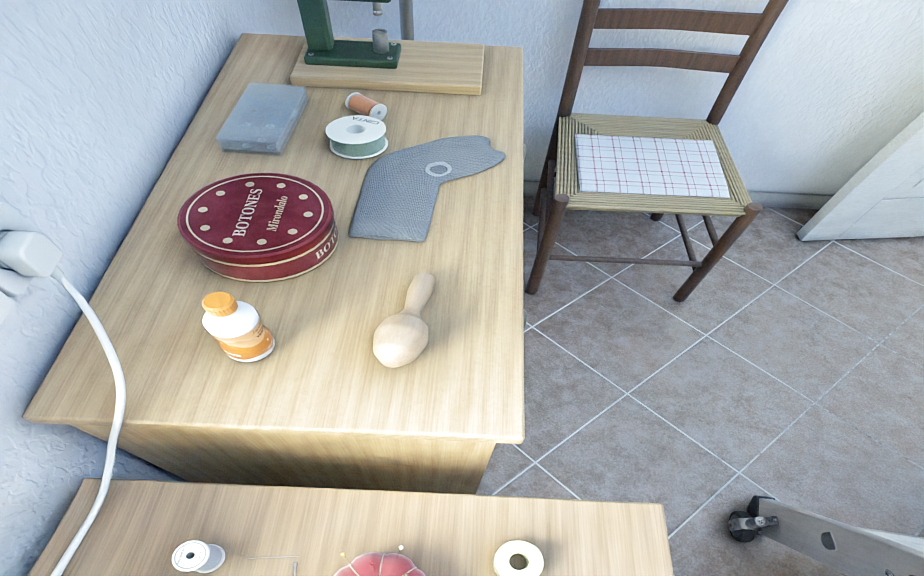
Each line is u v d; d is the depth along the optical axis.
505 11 1.326
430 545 0.572
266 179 0.653
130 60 0.681
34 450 0.576
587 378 1.496
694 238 1.817
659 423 1.426
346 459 0.690
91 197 0.627
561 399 1.456
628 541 0.581
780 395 1.486
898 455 1.399
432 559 0.565
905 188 1.610
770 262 1.766
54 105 0.567
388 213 0.693
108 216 0.660
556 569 0.563
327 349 0.583
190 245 0.598
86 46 0.610
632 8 1.250
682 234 1.636
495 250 0.674
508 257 0.668
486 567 0.562
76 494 0.591
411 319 0.557
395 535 0.577
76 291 0.511
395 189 0.718
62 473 0.620
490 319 0.613
